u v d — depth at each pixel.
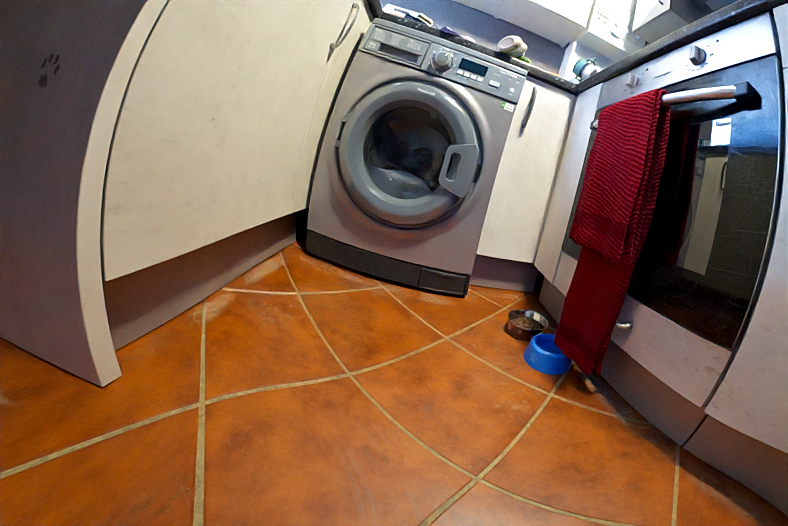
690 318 0.337
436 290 0.727
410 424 0.206
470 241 0.785
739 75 0.390
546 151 1.001
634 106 0.527
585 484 0.152
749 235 0.305
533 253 0.961
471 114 0.807
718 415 0.197
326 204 0.589
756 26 0.368
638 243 0.467
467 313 0.681
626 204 0.457
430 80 0.745
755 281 0.270
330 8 0.424
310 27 0.376
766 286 0.253
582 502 0.107
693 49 0.486
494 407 0.329
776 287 0.239
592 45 1.588
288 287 0.346
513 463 0.190
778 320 0.214
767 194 0.298
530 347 0.536
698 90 0.416
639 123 0.497
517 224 0.941
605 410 0.371
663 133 0.490
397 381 0.300
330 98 0.615
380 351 0.360
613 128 0.580
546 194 0.995
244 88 0.209
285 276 0.373
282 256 0.438
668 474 0.153
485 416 0.297
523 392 0.398
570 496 0.122
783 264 0.243
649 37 1.335
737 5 0.392
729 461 0.126
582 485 0.149
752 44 0.374
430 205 0.697
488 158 0.818
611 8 1.531
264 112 0.299
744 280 0.286
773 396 0.148
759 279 0.270
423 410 0.255
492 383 0.403
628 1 1.601
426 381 0.338
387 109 0.666
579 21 1.396
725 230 0.345
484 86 0.819
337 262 0.590
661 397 0.344
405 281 0.686
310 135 0.545
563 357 0.509
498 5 1.367
